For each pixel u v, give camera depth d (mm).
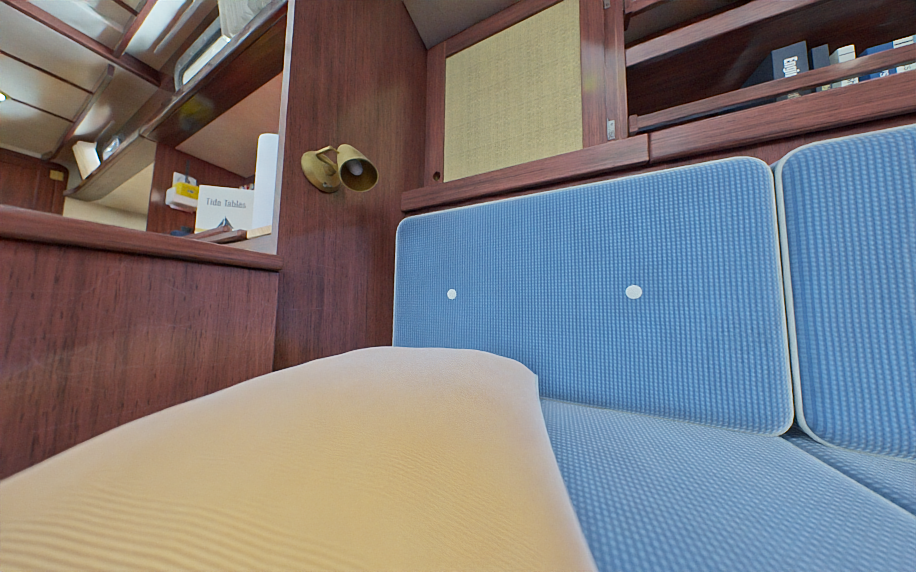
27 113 1368
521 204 413
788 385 273
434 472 97
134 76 1138
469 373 194
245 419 126
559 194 389
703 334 301
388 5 582
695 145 367
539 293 389
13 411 164
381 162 550
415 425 118
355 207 476
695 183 315
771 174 292
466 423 126
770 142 348
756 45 479
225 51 775
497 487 96
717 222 303
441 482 94
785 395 270
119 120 1415
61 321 180
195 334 247
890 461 238
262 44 743
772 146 347
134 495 94
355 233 475
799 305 272
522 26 612
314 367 199
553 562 78
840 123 310
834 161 265
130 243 204
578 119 538
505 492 94
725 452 247
